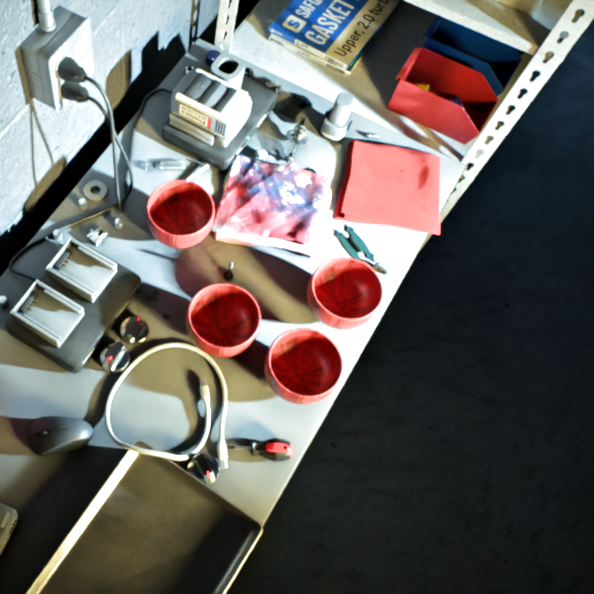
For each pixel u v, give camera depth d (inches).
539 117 95.47
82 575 37.54
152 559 37.87
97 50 44.71
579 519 73.50
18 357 42.90
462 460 76.12
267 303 44.35
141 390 42.00
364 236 46.36
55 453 40.17
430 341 81.90
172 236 43.14
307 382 41.55
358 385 79.70
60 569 37.67
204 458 39.07
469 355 81.16
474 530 73.08
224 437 40.79
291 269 45.36
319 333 40.32
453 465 75.90
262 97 49.53
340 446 76.81
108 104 38.34
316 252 45.87
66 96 39.17
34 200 48.05
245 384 42.13
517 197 90.13
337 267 43.45
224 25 53.20
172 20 52.41
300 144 49.49
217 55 52.10
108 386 42.11
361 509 74.01
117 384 41.81
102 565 37.75
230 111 44.86
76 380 42.28
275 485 39.64
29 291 42.23
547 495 74.54
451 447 76.71
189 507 39.00
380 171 48.21
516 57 54.47
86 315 42.57
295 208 46.21
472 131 51.55
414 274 85.57
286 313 44.06
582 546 72.38
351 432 77.45
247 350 43.04
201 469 38.82
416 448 76.68
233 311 43.22
